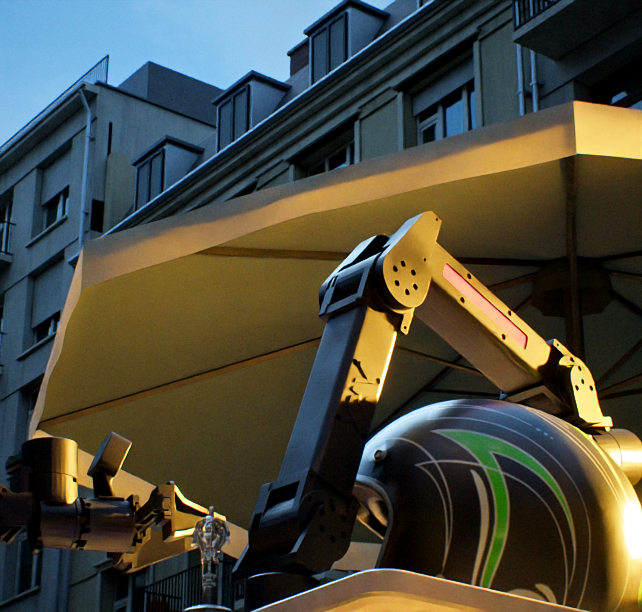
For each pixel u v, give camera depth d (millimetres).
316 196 3507
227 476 5337
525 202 4009
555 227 4326
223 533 1525
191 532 1874
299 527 1396
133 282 4086
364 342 1526
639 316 4893
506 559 1429
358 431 1484
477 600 1192
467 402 1544
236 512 5559
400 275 1563
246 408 5013
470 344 1672
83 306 4139
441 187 3747
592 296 4823
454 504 1451
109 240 3764
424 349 4967
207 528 1513
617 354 5054
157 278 4102
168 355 4596
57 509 1859
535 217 4176
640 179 3808
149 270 4047
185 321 4380
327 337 1552
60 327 4170
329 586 1188
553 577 1430
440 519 1450
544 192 3947
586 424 1708
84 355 4434
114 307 4192
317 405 1492
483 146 3335
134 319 4291
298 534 1396
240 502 5507
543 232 4355
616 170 3754
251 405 5006
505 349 1666
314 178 3527
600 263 4692
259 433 5137
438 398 5219
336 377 1497
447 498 1455
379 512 1605
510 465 1462
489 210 4014
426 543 1449
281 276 4299
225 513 5546
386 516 1614
